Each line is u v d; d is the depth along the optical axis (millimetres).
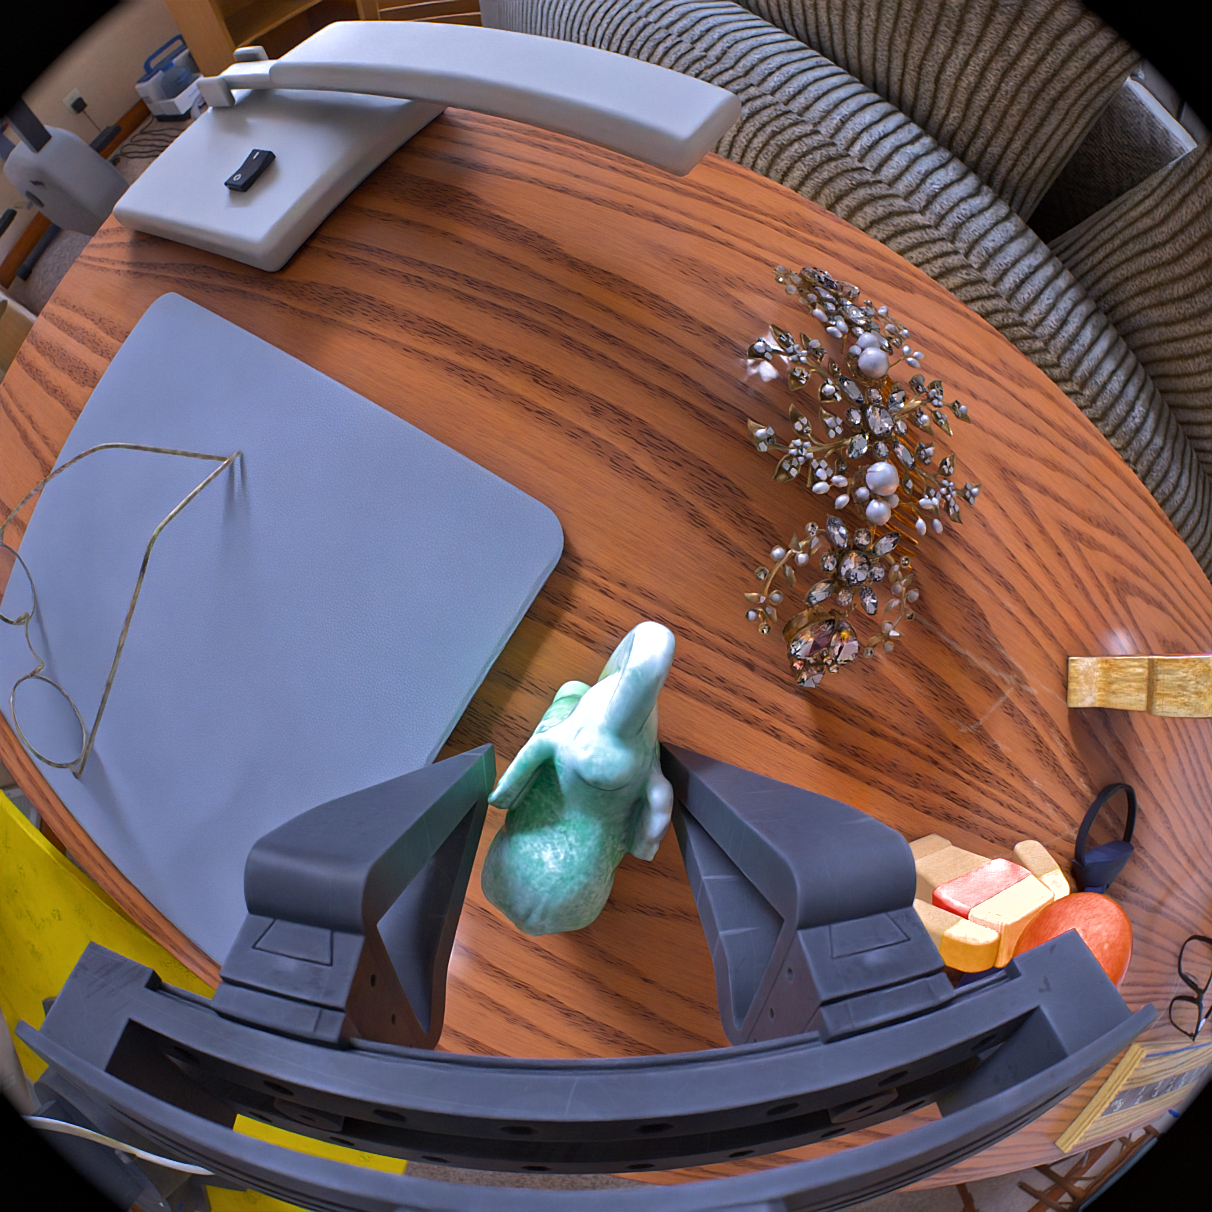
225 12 470
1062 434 182
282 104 154
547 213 176
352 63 119
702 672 166
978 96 176
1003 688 171
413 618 159
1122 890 169
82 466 155
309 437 161
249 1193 184
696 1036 156
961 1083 51
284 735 154
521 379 170
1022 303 240
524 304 172
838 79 231
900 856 67
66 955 197
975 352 182
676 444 171
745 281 178
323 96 155
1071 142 168
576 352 172
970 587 173
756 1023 73
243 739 153
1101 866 154
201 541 157
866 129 232
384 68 120
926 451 140
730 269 178
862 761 167
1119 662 146
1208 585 185
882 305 181
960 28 135
